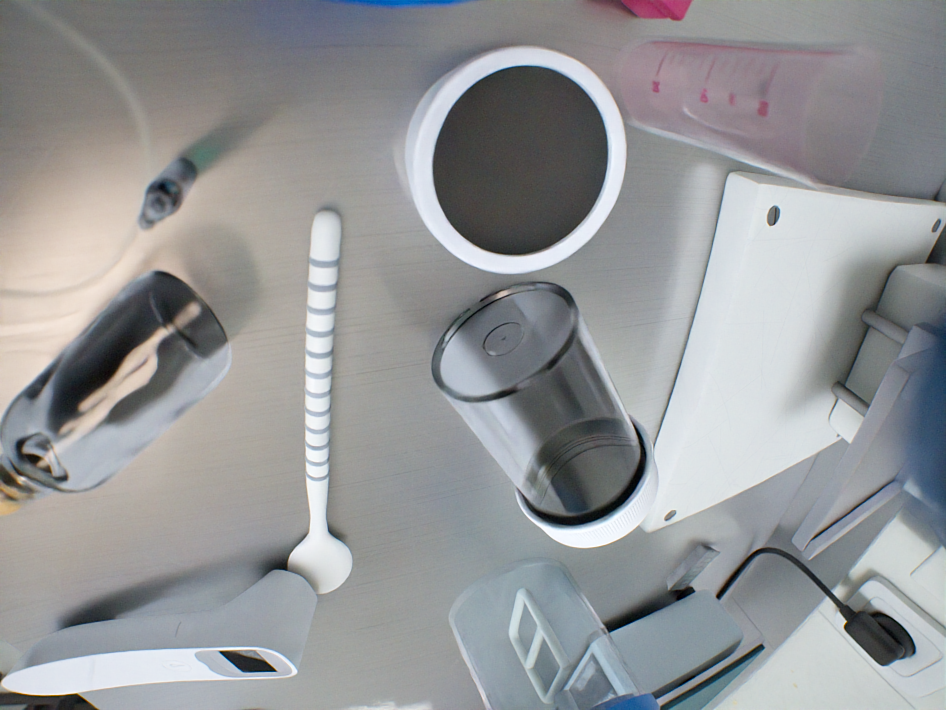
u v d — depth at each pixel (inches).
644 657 14.82
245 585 8.60
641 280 8.32
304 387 6.75
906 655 13.36
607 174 6.06
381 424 7.82
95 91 4.07
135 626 7.07
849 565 15.23
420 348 7.37
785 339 9.64
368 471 8.22
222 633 7.02
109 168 4.50
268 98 4.87
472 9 5.12
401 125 5.62
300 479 7.77
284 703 11.71
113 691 8.93
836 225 8.49
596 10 5.59
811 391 11.55
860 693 15.55
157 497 6.88
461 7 5.07
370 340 6.99
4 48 3.68
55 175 4.29
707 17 6.12
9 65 3.74
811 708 17.59
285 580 8.12
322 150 5.43
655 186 7.42
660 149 7.10
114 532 6.86
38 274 4.68
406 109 5.54
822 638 17.01
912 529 13.46
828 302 9.75
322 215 5.58
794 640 18.44
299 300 6.28
